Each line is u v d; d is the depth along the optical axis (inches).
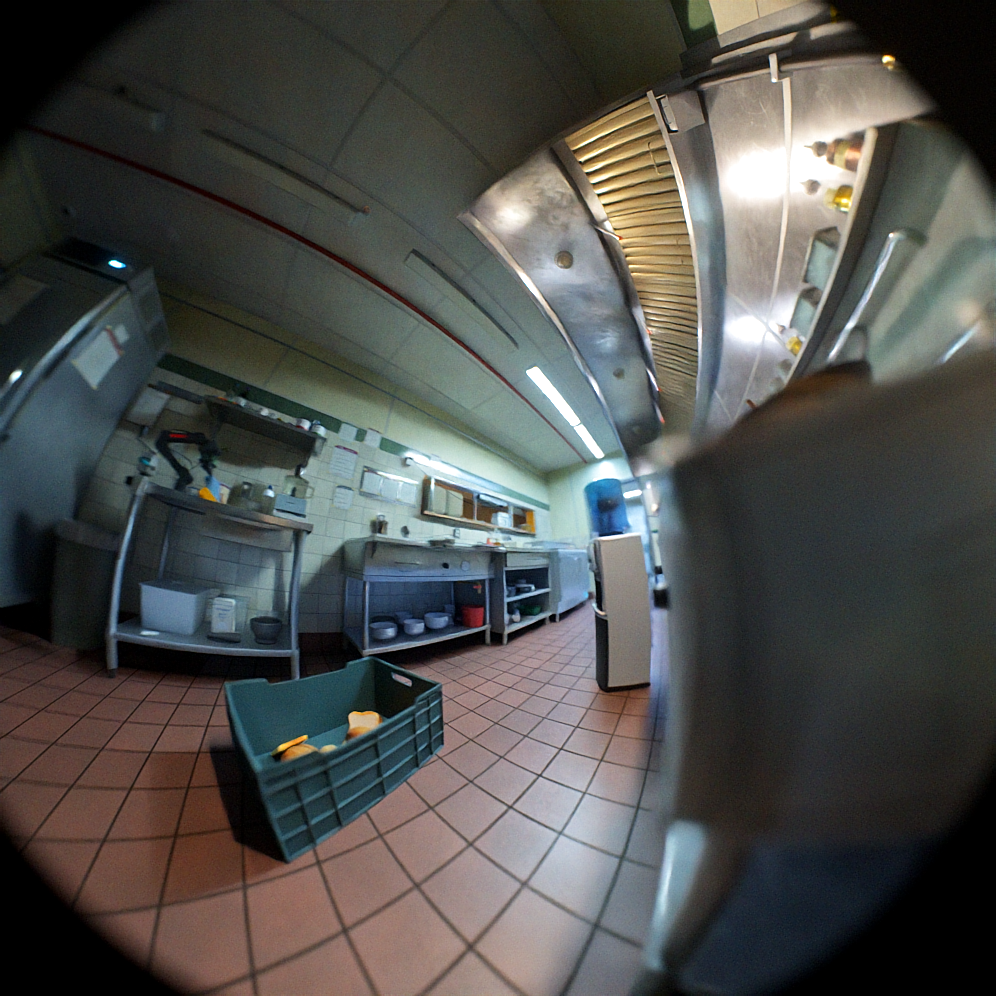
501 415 116.40
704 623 3.33
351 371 75.52
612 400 92.79
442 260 45.01
